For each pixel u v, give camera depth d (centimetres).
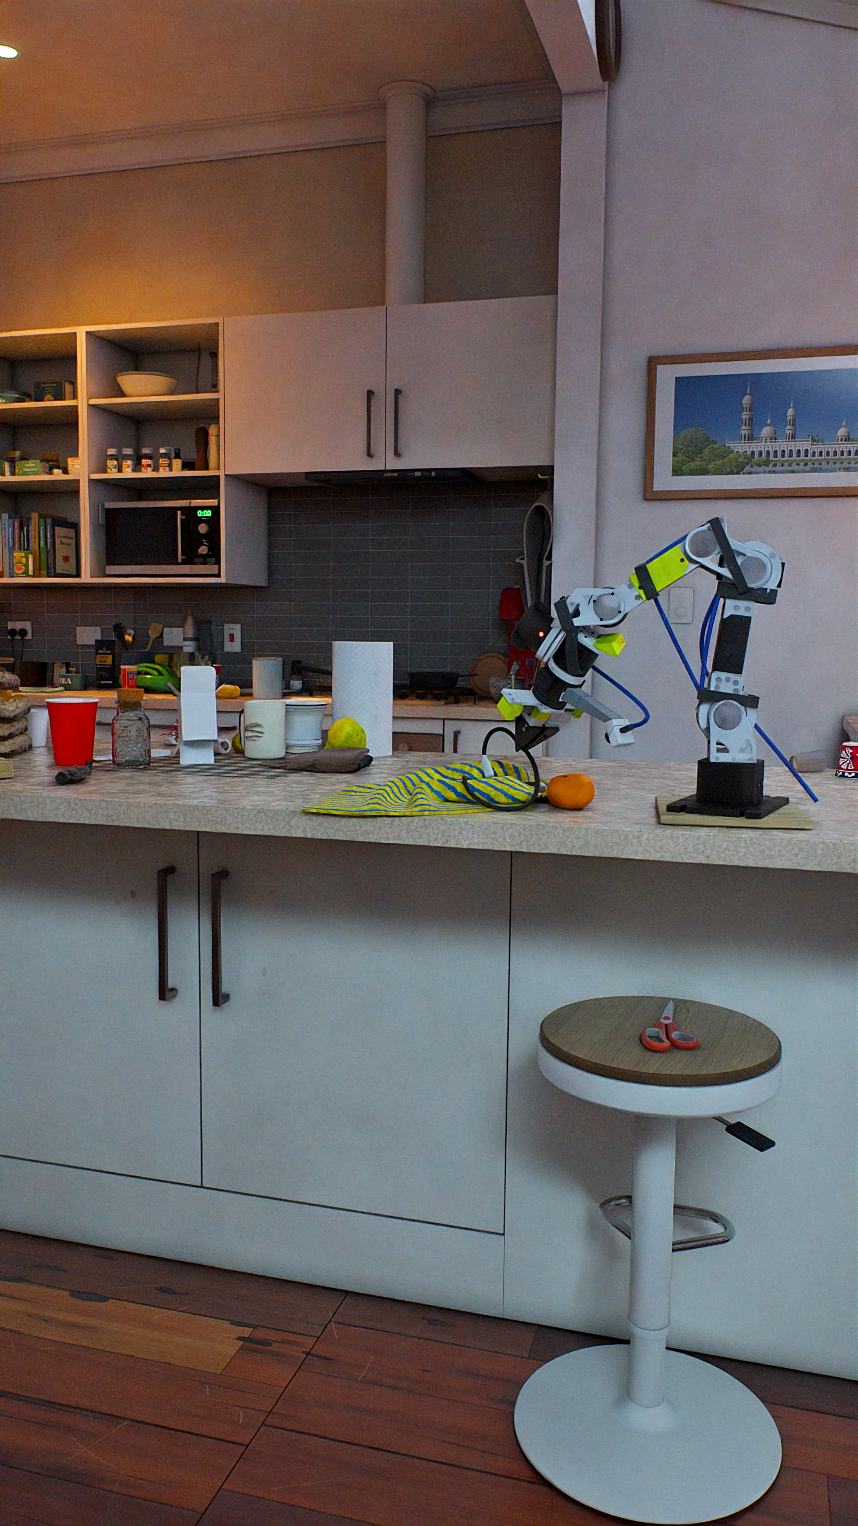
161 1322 196.2
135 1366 184.4
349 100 438.1
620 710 401.5
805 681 383.7
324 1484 159.4
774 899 178.7
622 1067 150.5
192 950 207.7
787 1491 159.2
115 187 483.3
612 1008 174.2
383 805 164.5
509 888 190.2
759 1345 186.4
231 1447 166.4
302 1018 203.0
